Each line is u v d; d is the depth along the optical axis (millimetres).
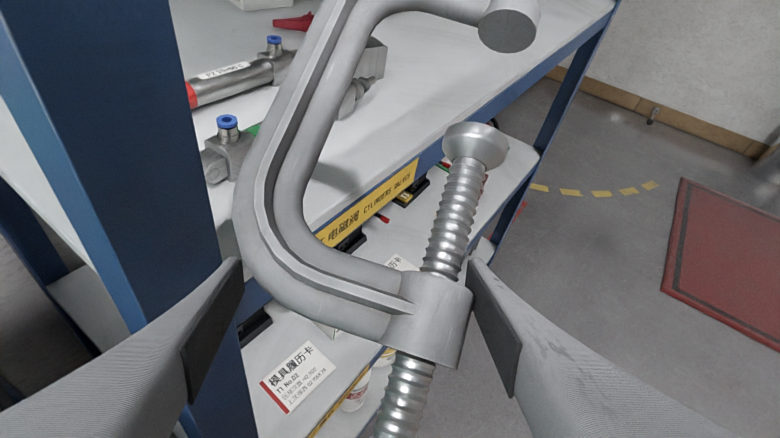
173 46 125
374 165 308
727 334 1357
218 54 406
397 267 725
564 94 986
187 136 145
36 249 570
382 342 111
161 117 133
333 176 291
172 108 135
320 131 135
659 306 1405
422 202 866
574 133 2237
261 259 118
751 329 1378
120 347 82
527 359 86
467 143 129
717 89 2262
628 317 1351
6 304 598
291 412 526
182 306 97
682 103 2390
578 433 67
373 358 610
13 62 101
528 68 506
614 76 2531
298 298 115
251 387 541
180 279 179
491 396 1089
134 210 143
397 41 499
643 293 1439
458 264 121
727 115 2292
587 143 2175
